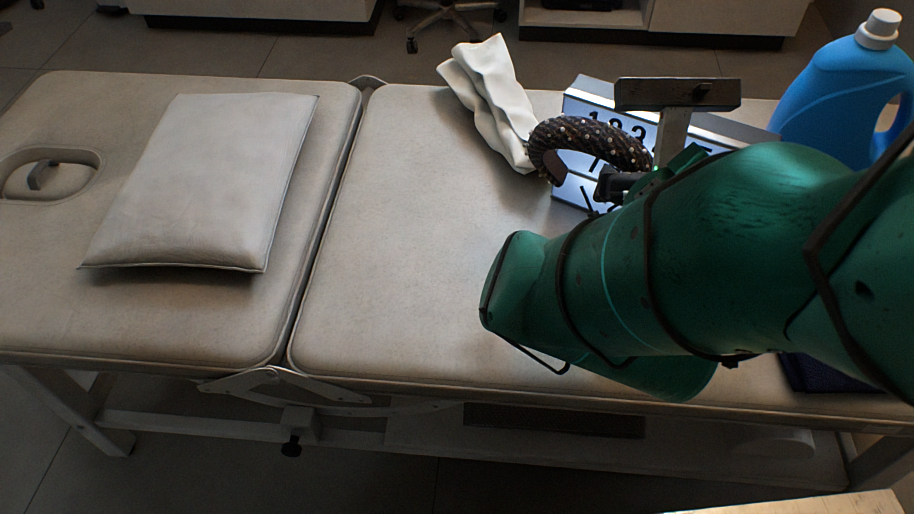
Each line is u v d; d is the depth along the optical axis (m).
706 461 1.179
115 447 1.360
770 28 2.295
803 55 2.412
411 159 1.131
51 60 2.491
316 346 0.887
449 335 0.890
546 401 0.872
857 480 1.133
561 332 0.457
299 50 2.504
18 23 2.683
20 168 1.150
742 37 2.408
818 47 2.446
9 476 1.399
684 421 1.232
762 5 2.231
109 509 1.348
